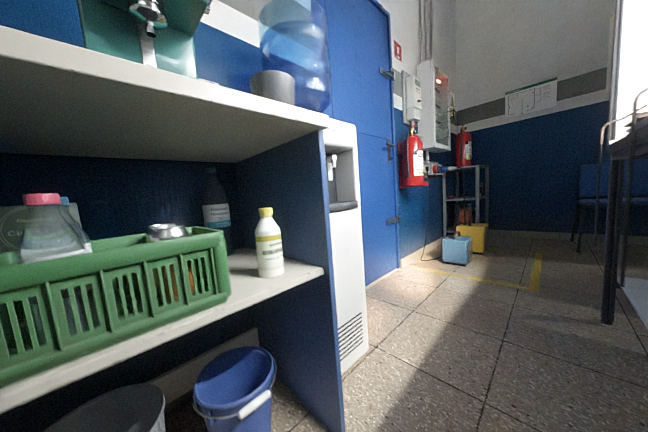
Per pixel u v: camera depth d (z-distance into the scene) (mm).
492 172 2804
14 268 251
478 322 1119
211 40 844
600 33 2085
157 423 457
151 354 739
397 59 1843
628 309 1124
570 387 737
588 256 1886
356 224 878
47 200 293
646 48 887
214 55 853
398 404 727
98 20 422
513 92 2567
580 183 2199
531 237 2608
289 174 641
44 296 270
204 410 561
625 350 870
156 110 360
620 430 603
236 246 932
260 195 782
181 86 317
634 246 2039
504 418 658
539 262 1840
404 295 1466
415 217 2167
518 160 2613
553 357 865
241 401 545
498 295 1367
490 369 833
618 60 926
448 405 710
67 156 601
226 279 417
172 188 769
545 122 2416
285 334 782
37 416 576
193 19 480
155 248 340
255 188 802
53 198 299
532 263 1834
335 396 621
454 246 1912
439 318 1180
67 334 284
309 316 662
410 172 1787
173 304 364
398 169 1902
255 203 817
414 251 2170
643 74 899
